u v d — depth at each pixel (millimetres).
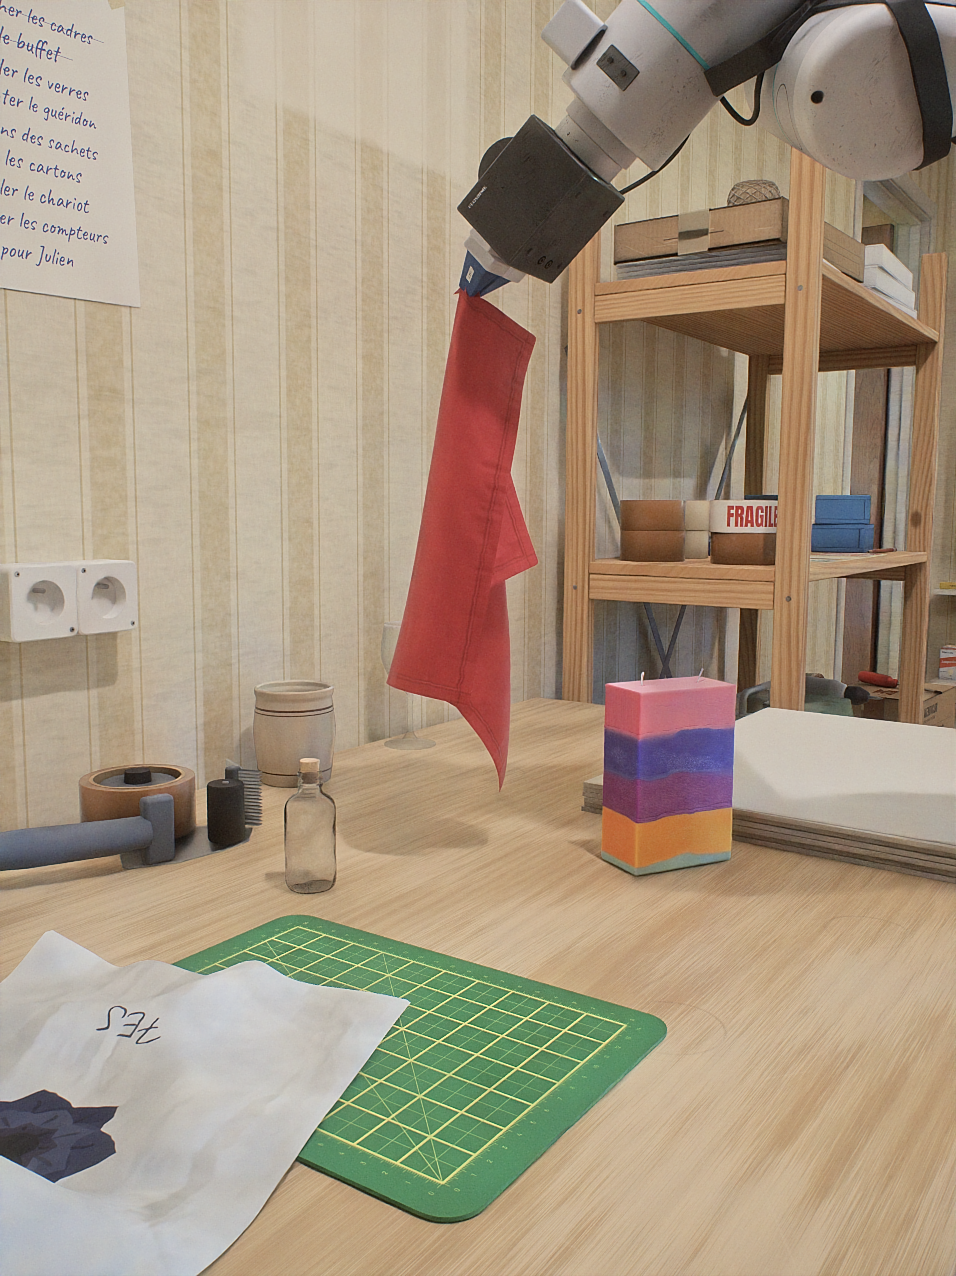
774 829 953
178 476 1117
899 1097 553
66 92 980
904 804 987
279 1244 440
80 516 1025
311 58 1232
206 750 1175
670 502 1694
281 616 1255
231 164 1146
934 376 2101
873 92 649
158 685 1115
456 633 865
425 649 870
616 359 1889
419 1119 525
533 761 1274
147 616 1097
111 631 1015
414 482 1443
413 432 1434
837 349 2195
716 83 752
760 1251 438
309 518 1282
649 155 788
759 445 2306
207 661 1167
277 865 902
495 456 869
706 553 1826
